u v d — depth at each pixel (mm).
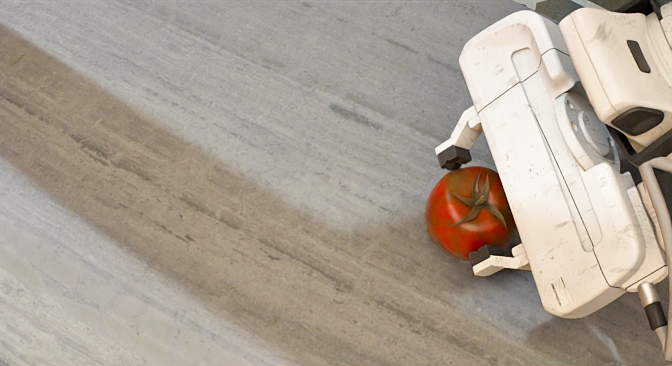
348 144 774
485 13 850
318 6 848
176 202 743
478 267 550
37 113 782
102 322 689
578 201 498
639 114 424
